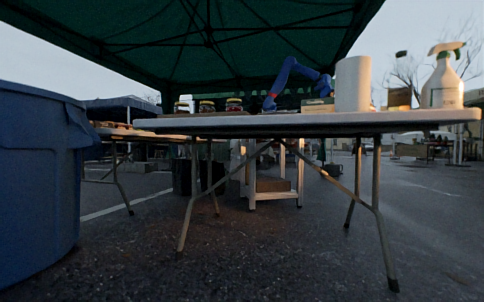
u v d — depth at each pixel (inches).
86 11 75.96
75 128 31.79
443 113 21.92
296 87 132.32
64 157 30.77
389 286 25.42
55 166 29.61
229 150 258.28
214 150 220.61
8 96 23.86
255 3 84.78
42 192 28.10
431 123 24.25
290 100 240.86
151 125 30.08
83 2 72.20
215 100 213.48
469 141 281.14
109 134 46.93
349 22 78.99
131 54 108.12
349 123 24.46
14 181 25.14
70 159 33.12
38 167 27.46
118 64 104.80
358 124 25.49
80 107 33.86
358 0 67.40
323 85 50.93
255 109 173.21
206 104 35.92
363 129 25.97
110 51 101.95
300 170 58.40
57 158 29.65
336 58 100.96
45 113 27.52
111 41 95.08
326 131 26.97
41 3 69.47
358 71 24.27
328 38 91.96
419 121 22.62
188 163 72.47
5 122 23.75
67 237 32.91
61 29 79.62
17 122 24.70
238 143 161.39
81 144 32.18
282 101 242.78
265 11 86.67
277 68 127.29
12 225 25.19
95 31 87.11
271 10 83.68
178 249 32.24
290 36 99.80
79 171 36.63
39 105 26.76
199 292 24.56
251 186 55.18
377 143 30.05
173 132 32.06
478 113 21.41
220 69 131.04
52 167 29.37
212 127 29.81
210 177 44.84
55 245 30.13
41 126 27.10
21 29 67.40
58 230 30.20
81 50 87.58
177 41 109.21
